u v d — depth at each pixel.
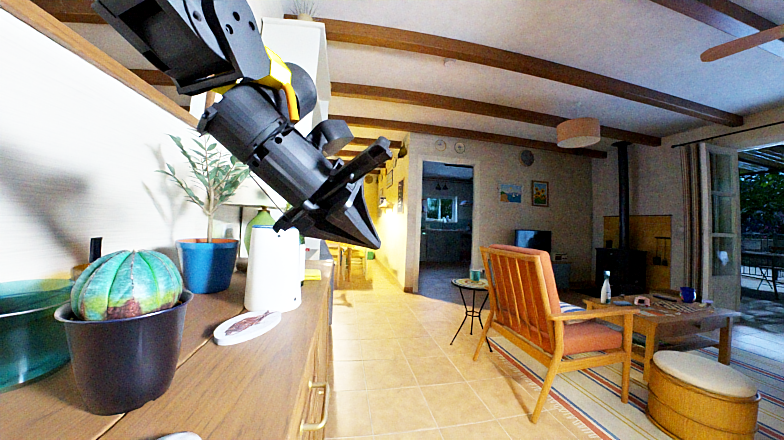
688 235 2.695
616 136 2.995
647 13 1.313
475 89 2.427
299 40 1.205
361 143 4.113
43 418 0.164
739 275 2.294
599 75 1.959
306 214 0.232
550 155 4.094
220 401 0.211
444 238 6.723
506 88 2.354
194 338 0.322
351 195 0.213
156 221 0.596
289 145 0.198
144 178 0.548
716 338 1.944
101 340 0.169
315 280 0.719
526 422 1.131
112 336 0.172
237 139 0.183
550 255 3.720
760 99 1.981
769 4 1.119
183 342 0.308
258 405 0.211
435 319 2.563
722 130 2.492
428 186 7.325
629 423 1.077
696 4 1.108
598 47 1.652
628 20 1.384
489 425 1.120
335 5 1.481
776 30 1.020
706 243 2.244
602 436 1.013
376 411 1.215
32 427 0.155
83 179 0.400
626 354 1.223
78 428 0.161
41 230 0.336
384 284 4.029
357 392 1.363
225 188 0.589
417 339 2.088
